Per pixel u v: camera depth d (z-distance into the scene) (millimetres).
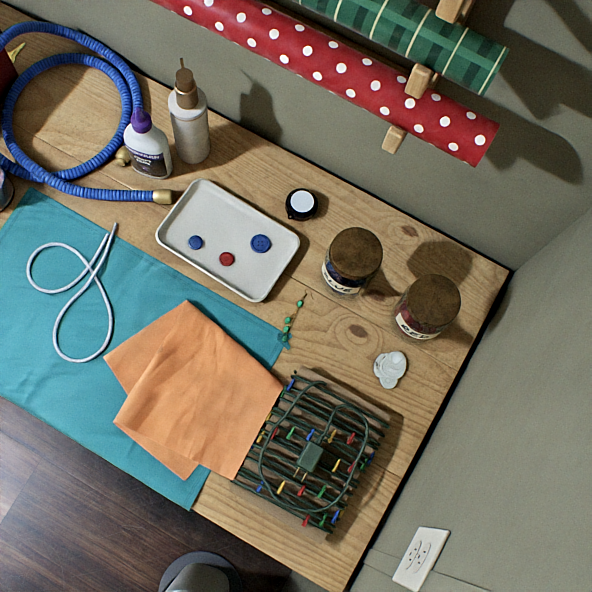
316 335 1078
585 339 638
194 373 1057
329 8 653
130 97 1155
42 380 1058
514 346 871
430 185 1029
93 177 1135
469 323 1084
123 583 1712
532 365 755
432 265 1105
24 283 1092
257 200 1128
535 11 652
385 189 1111
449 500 778
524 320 893
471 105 823
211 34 982
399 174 1048
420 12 632
